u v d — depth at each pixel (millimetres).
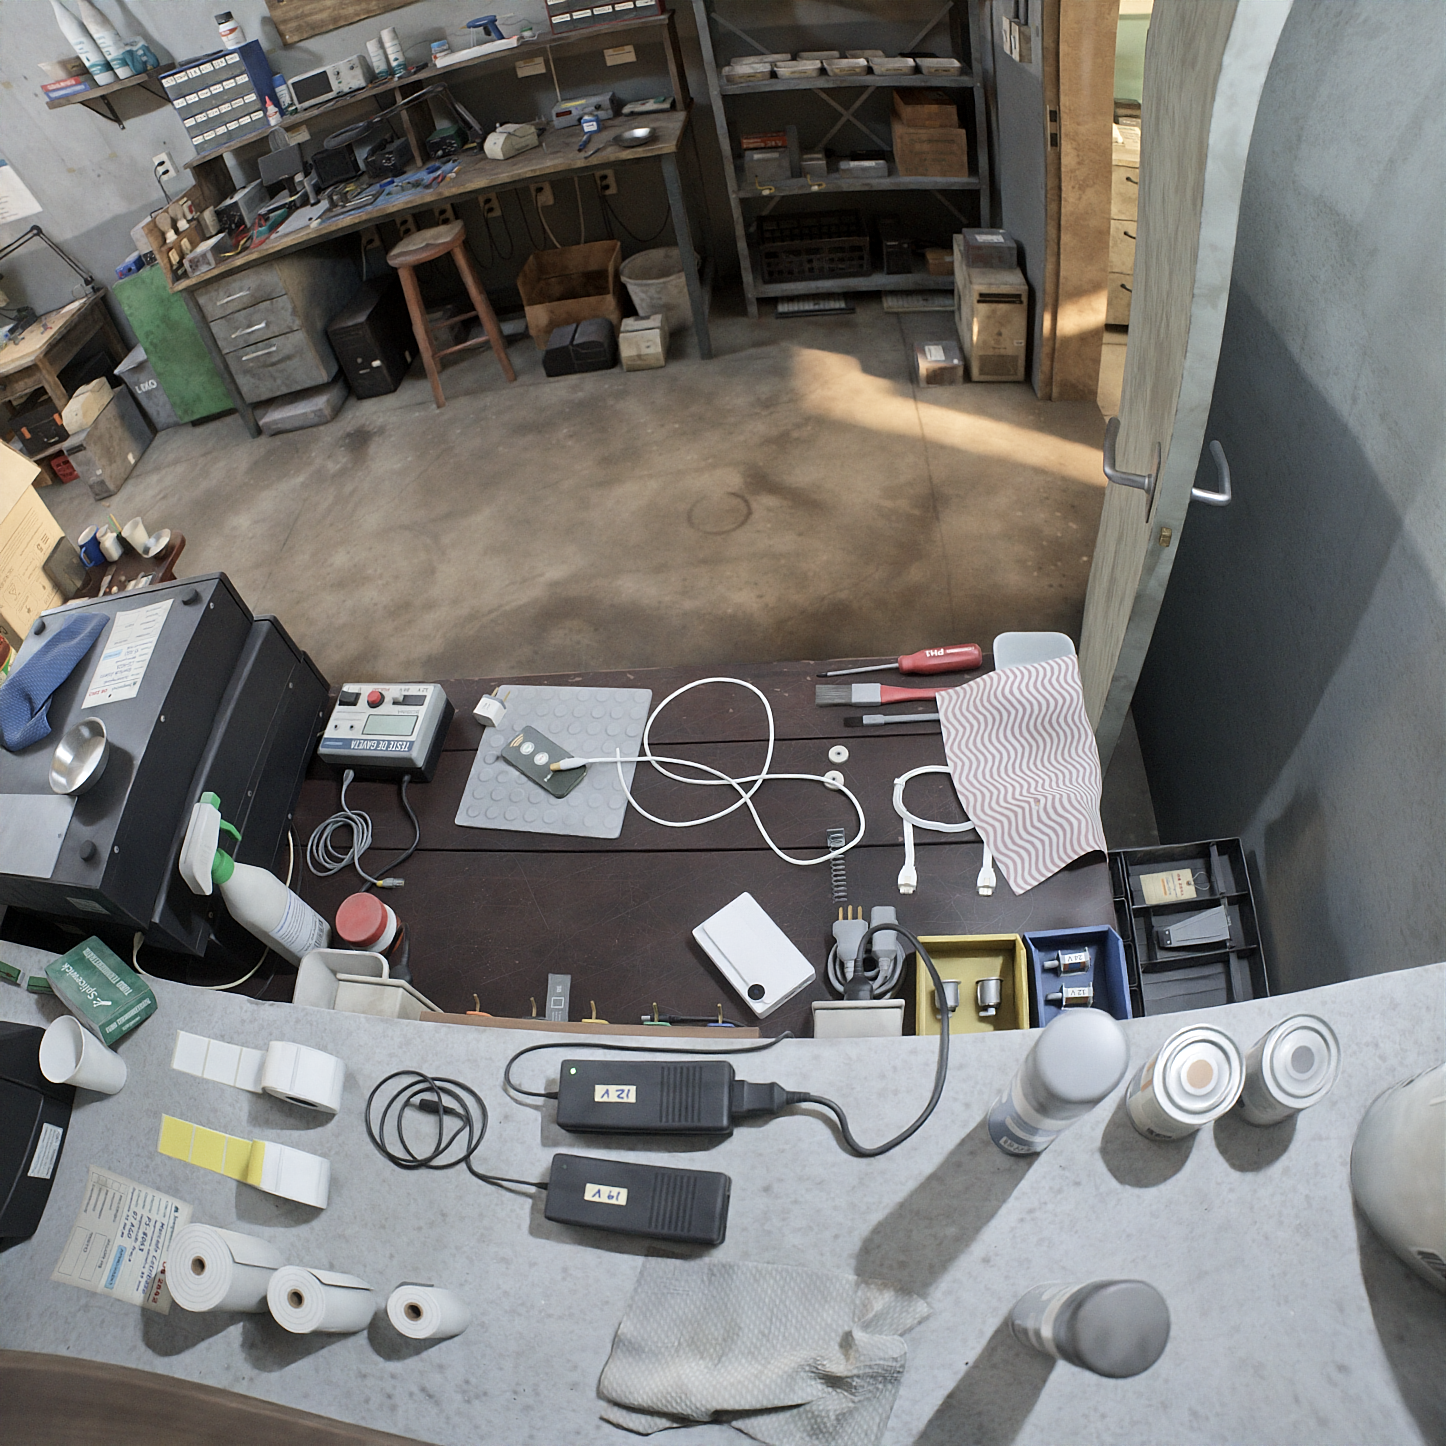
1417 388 665
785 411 2766
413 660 2369
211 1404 363
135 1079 693
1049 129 1882
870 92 2665
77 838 749
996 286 2433
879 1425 464
